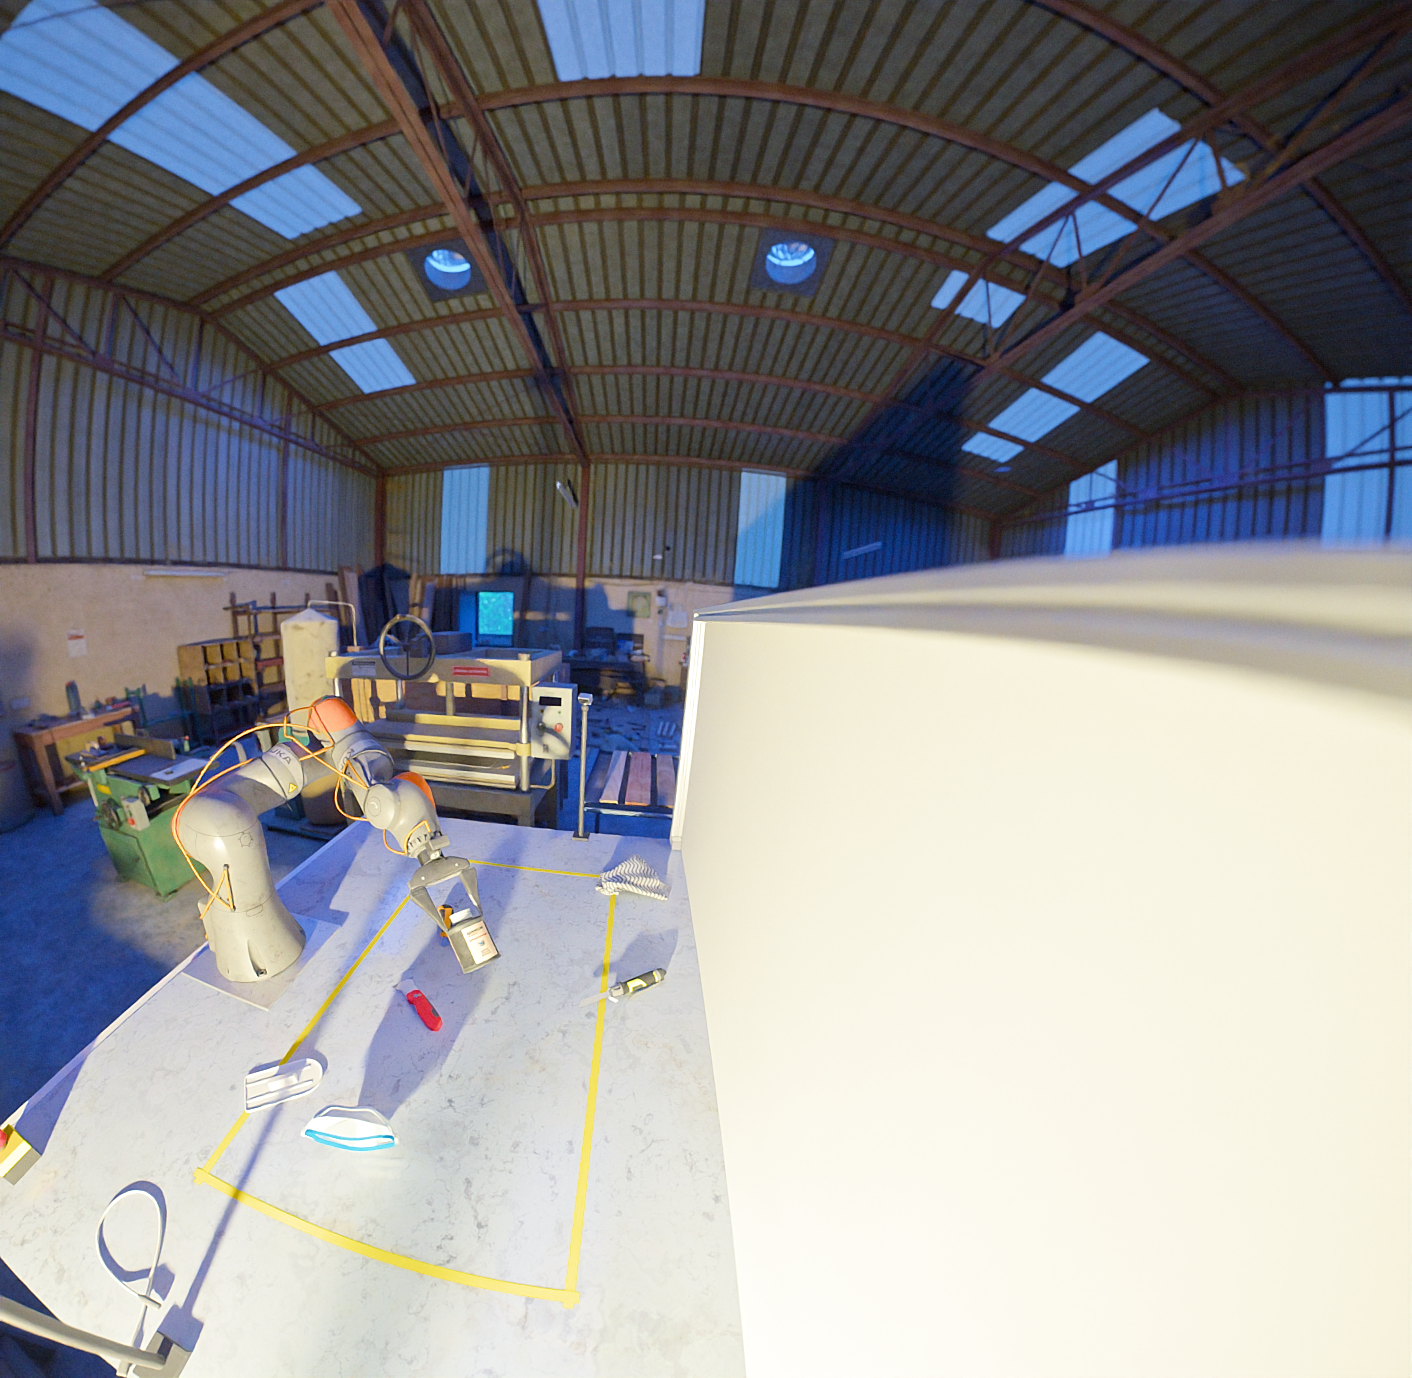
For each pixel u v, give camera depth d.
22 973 1.053
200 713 4.317
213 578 4.442
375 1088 0.605
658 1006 0.865
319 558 6.598
